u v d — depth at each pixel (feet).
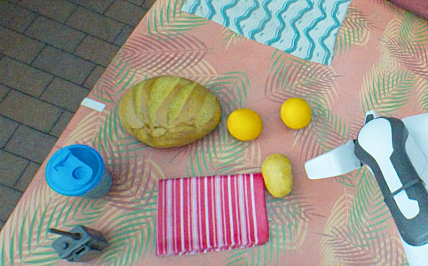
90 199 2.429
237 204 2.798
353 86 3.721
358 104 3.655
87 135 2.593
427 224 1.640
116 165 2.594
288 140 3.221
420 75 4.120
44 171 2.374
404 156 1.944
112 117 2.720
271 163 2.869
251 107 3.215
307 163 2.468
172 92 2.705
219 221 2.697
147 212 2.550
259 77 3.365
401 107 3.839
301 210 3.007
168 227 2.532
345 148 2.569
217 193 2.776
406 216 1.704
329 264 2.905
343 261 2.957
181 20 3.292
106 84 2.800
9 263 2.064
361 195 3.266
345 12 4.082
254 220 2.794
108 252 2.340
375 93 3.788
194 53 3.213
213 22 3.413
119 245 2.387
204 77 3.159
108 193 2.495
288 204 2.987
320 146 3.314
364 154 2.053
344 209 3.151
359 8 4.192
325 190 3.159
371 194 3.306
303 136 3.292
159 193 2.598
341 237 3.037
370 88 3.790
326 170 2.432
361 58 3.907
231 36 3.427
